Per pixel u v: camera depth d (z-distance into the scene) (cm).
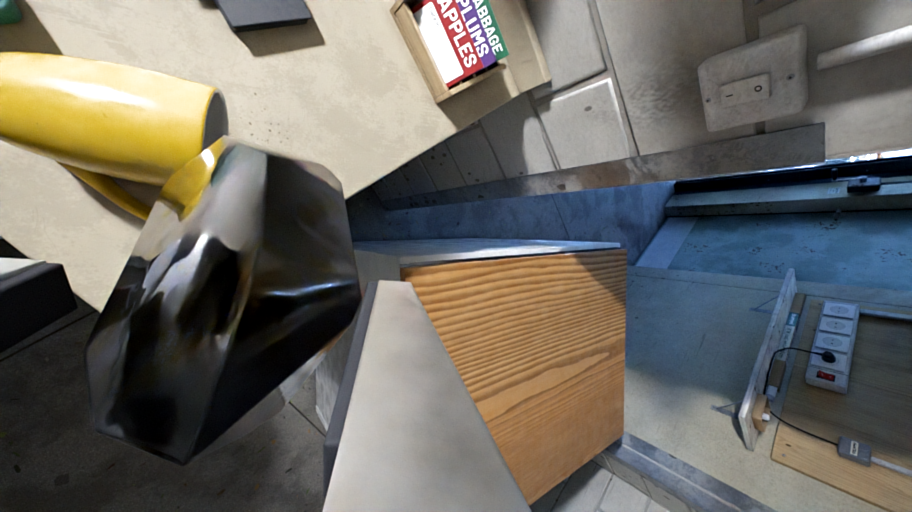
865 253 185.9
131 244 29.0
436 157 89.0
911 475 105.0
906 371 126.8
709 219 268.1
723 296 188.6
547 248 83.7
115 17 28.2
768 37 33.5
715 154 43.6
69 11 26.8
